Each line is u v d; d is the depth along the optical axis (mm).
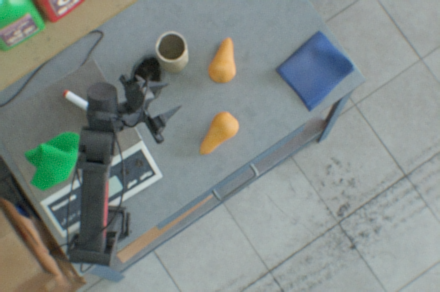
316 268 3306
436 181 3356
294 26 2570
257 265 3308
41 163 2375
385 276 3301
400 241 3321
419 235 3324
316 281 3298
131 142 2418
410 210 3339
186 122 2527
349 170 3364
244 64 2553
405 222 3332
